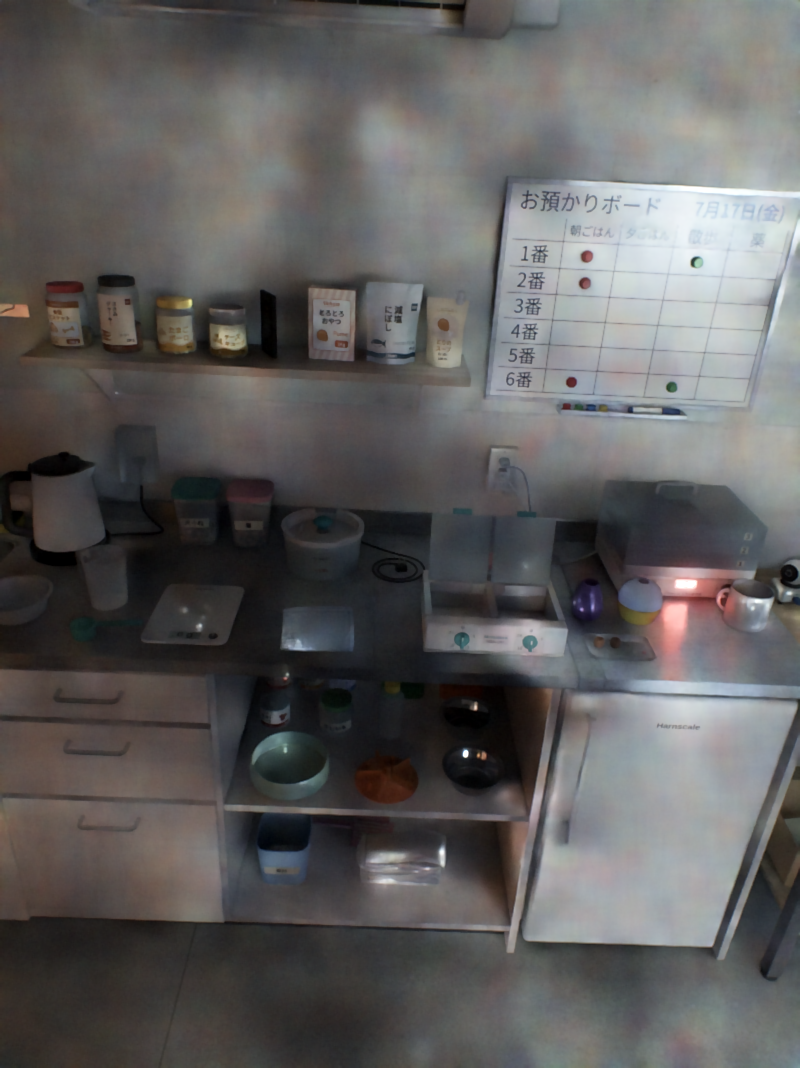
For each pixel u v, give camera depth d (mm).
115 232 1681
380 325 1645
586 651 1554
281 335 1780
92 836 1683
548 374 1802
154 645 1500
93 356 1614
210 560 1815
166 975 1791
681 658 1549
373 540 1949
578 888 1781
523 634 1501
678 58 1533
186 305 1629
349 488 1951
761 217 1649
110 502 1950
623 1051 1688
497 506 1973
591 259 1672
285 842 2000
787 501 1965
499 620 1512
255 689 2038
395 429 1881
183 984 1774
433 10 1440
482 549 1618
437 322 1643
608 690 1489
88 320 1693
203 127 1589
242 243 1690
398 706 2005
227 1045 1659
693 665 1529
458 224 1672
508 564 1628
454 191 1642
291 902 1869
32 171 1627
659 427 1877
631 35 1516
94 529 1781
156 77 1550
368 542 1938
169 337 1637
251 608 1636
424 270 1715
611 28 1511
